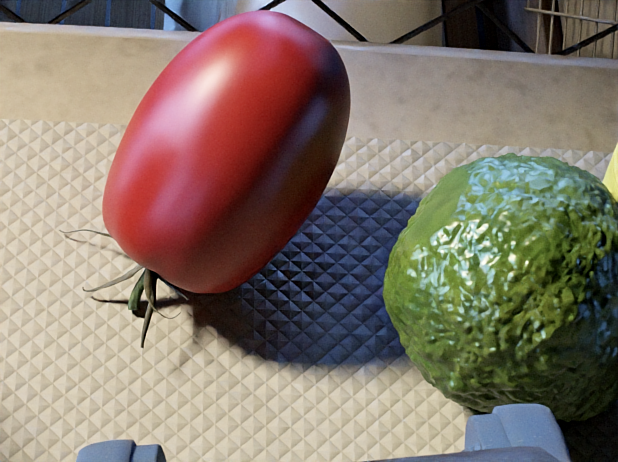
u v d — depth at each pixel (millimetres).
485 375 382
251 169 387
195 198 388
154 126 393
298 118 388
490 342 374
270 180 389
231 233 393
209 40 396
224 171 386
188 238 392
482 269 373
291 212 398
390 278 394
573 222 375
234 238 394
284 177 391
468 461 108
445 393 393
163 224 392
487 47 1338
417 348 390
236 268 401
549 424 192
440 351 384
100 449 195
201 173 387
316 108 391
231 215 390
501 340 374
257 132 385
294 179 393
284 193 393
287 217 398
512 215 374
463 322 375
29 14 1974
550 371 377
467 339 378
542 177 383
